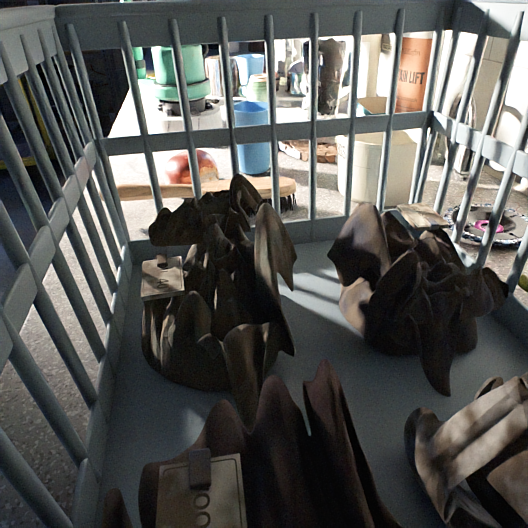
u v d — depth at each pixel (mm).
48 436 286
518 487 172
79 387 260
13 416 300
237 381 272
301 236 474
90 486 234
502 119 615
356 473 154
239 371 271
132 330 365
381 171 459
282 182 551
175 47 370
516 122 590
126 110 1062
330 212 554
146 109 1065
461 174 622
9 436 286
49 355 350
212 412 187
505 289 307
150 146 403
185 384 308
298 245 476
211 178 612
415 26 403
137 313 384
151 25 361
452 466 207
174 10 358
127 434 279
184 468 158
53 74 317
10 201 2833
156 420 288
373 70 873
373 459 260
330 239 484
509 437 178
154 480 161
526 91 565
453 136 407
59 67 352
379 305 310
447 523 215
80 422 294
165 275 317
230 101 398
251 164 656
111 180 408
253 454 193
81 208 327
